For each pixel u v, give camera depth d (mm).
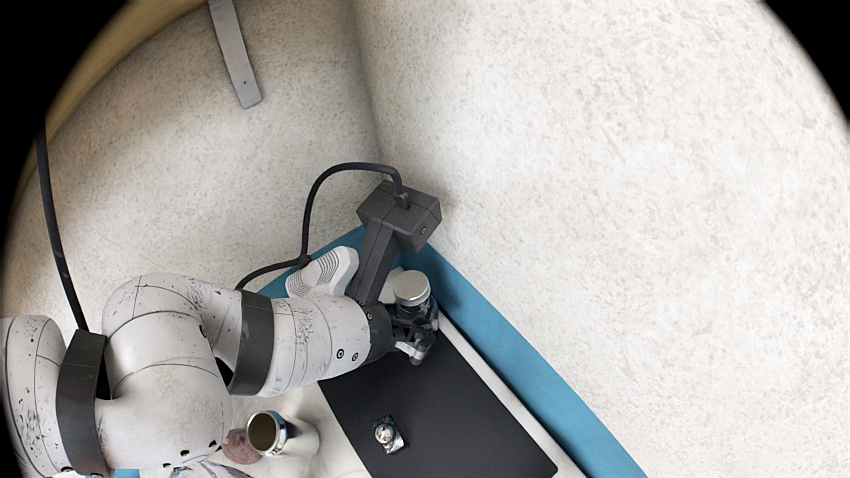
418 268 501
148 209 160
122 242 148
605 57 70
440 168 249
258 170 243
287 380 153
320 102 231
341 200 361
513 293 278
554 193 159
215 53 102
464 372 436
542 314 254
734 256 75
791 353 54
